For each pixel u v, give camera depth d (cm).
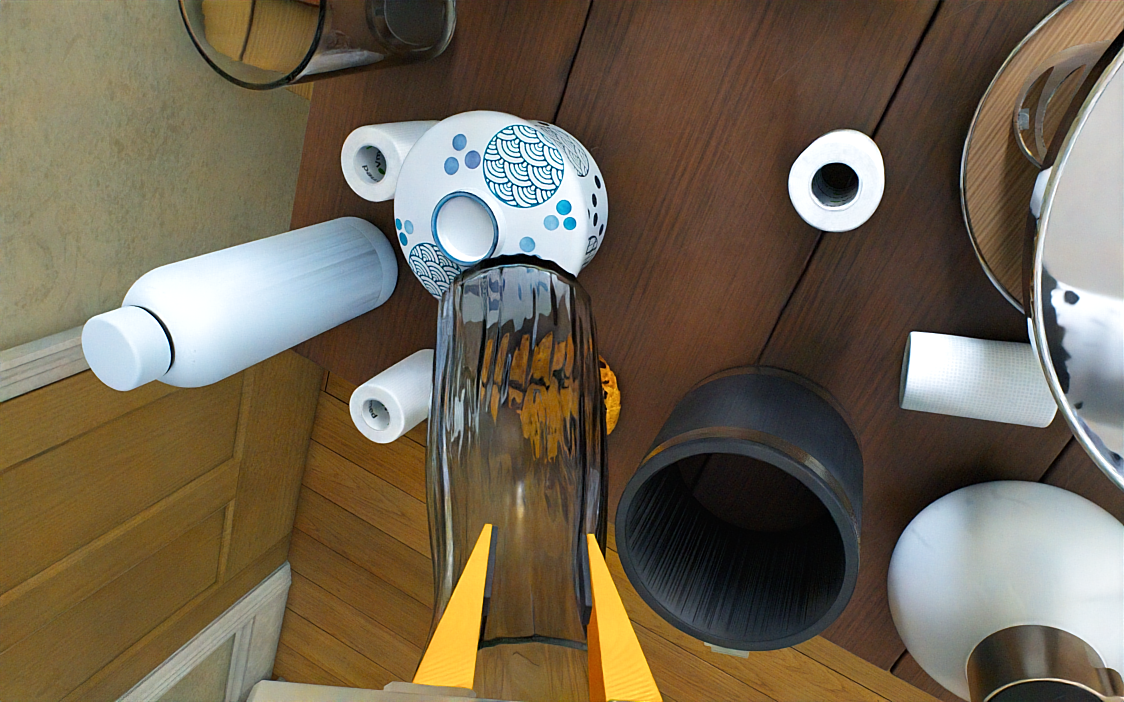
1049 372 20.8
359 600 182.5
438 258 42.3
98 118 84.7
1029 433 42.9
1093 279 20.9
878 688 138.7
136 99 88.1
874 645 51.2
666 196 45.9
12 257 82.8
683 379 49.6
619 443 53.1
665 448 39.4
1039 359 21.0
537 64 45.9
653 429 51.7
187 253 107.5
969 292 41.5
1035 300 20.3
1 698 114.8
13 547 103.5
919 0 37.6
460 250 41.1
